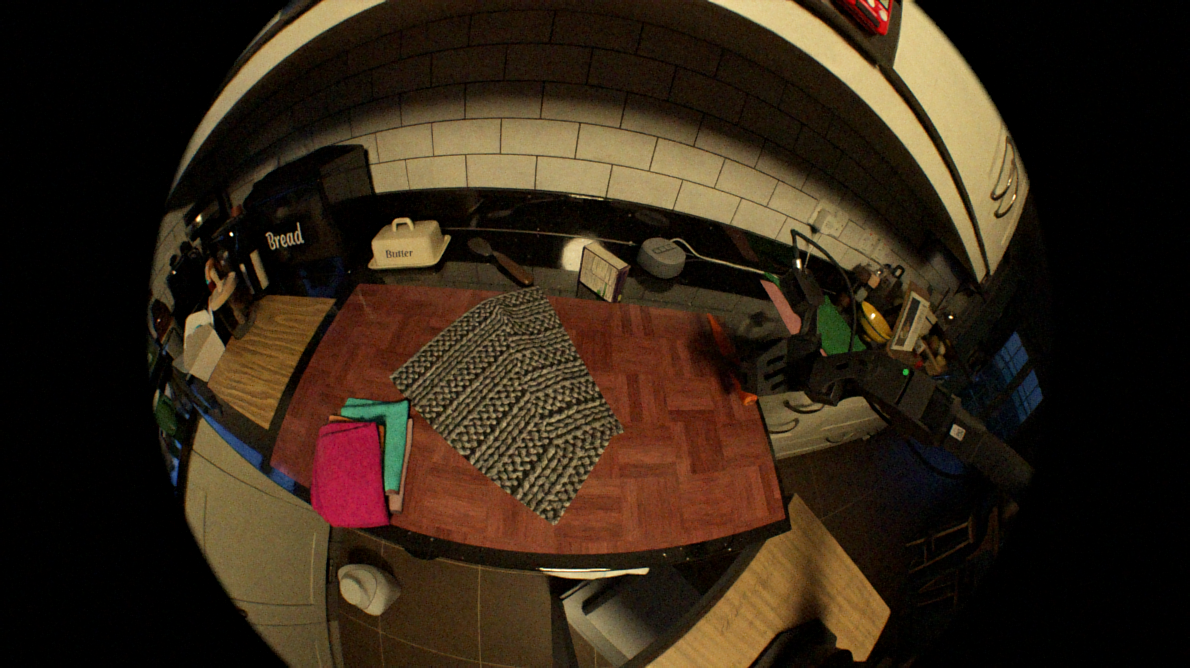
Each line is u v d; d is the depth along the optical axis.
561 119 0.414
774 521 0.263
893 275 0.571
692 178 0.509
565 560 0.219
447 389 0.317
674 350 0.430
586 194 0.541
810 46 0.097
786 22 0.087
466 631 0.548
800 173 0.466
